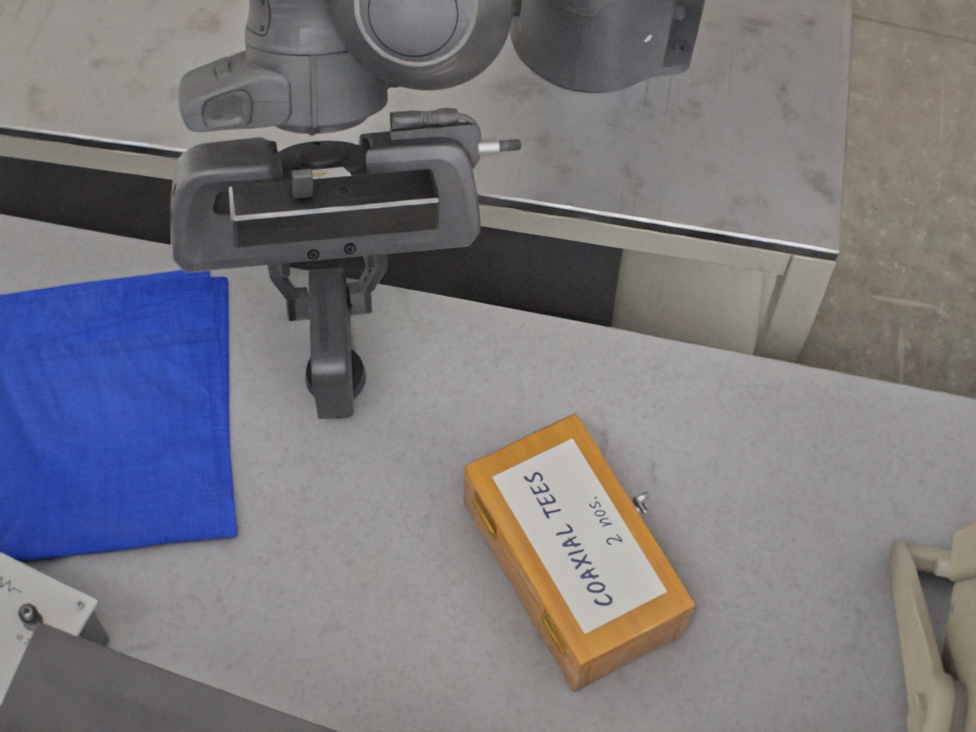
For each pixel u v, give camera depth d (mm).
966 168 2122
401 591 1052
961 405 1124
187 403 1109
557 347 1141
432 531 1073
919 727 855
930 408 1123
